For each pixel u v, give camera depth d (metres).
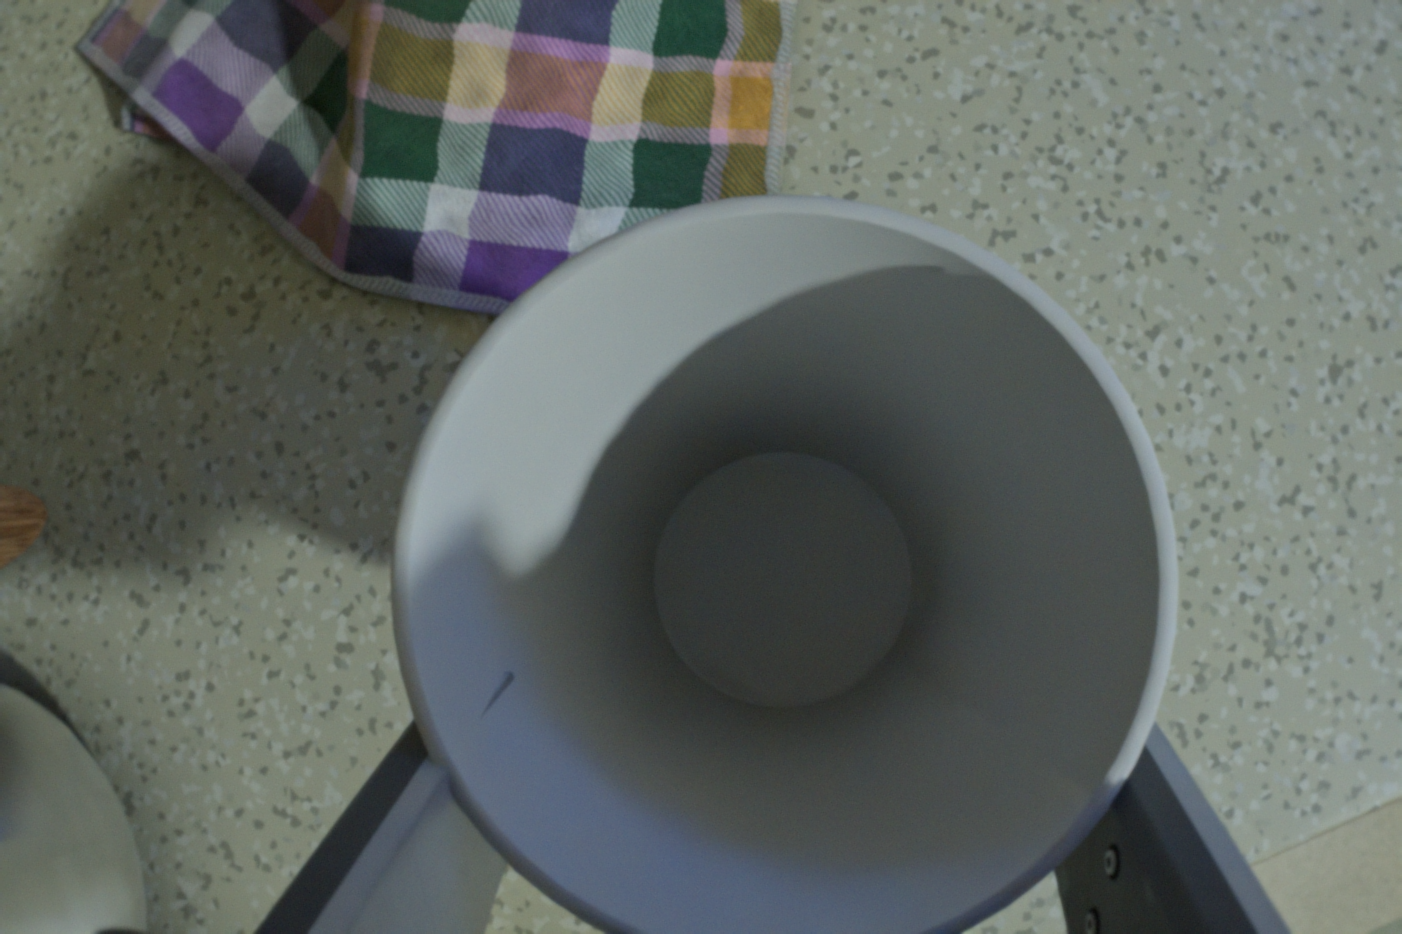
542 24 0.188
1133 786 0.090
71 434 0.218
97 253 0.222
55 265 0.223
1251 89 0.204
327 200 0.207
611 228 0.207
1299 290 0.199
